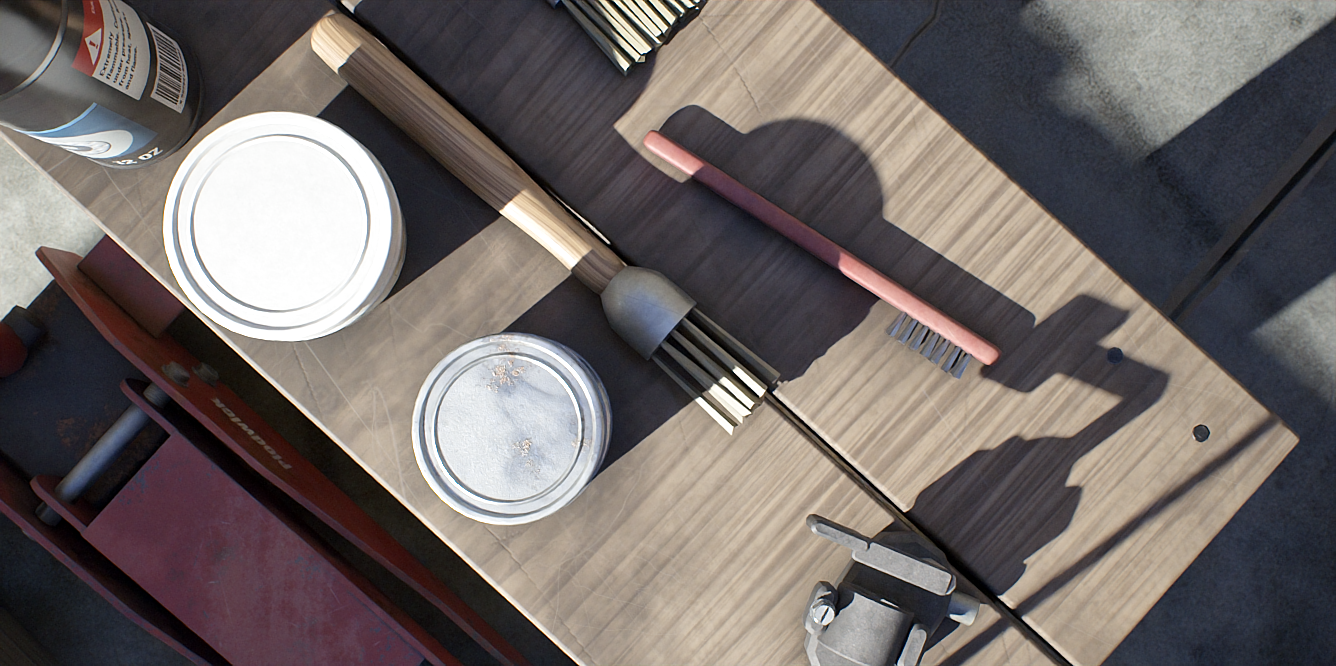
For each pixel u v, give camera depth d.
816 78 0.631
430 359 0.627
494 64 0.631
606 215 0.629
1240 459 0.626
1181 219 1.131
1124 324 0.628
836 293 0.628
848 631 0.574
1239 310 1.129
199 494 0.985
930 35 1.135
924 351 0.618
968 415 0.627
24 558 1.122
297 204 0.564
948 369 0.618
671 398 0.627
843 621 0.576
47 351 1.027
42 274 1.129
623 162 0.630
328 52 0.611
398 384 0.627
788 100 0.631
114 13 0.532
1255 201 1.131
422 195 0.630
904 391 0.627
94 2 0.513
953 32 1.135
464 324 0.628
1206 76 1.135
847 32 0.632
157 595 0.985
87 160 0.630
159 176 0.630
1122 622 0.624
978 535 0.625
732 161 0.630
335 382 0.627
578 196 0.630
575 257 0.605
